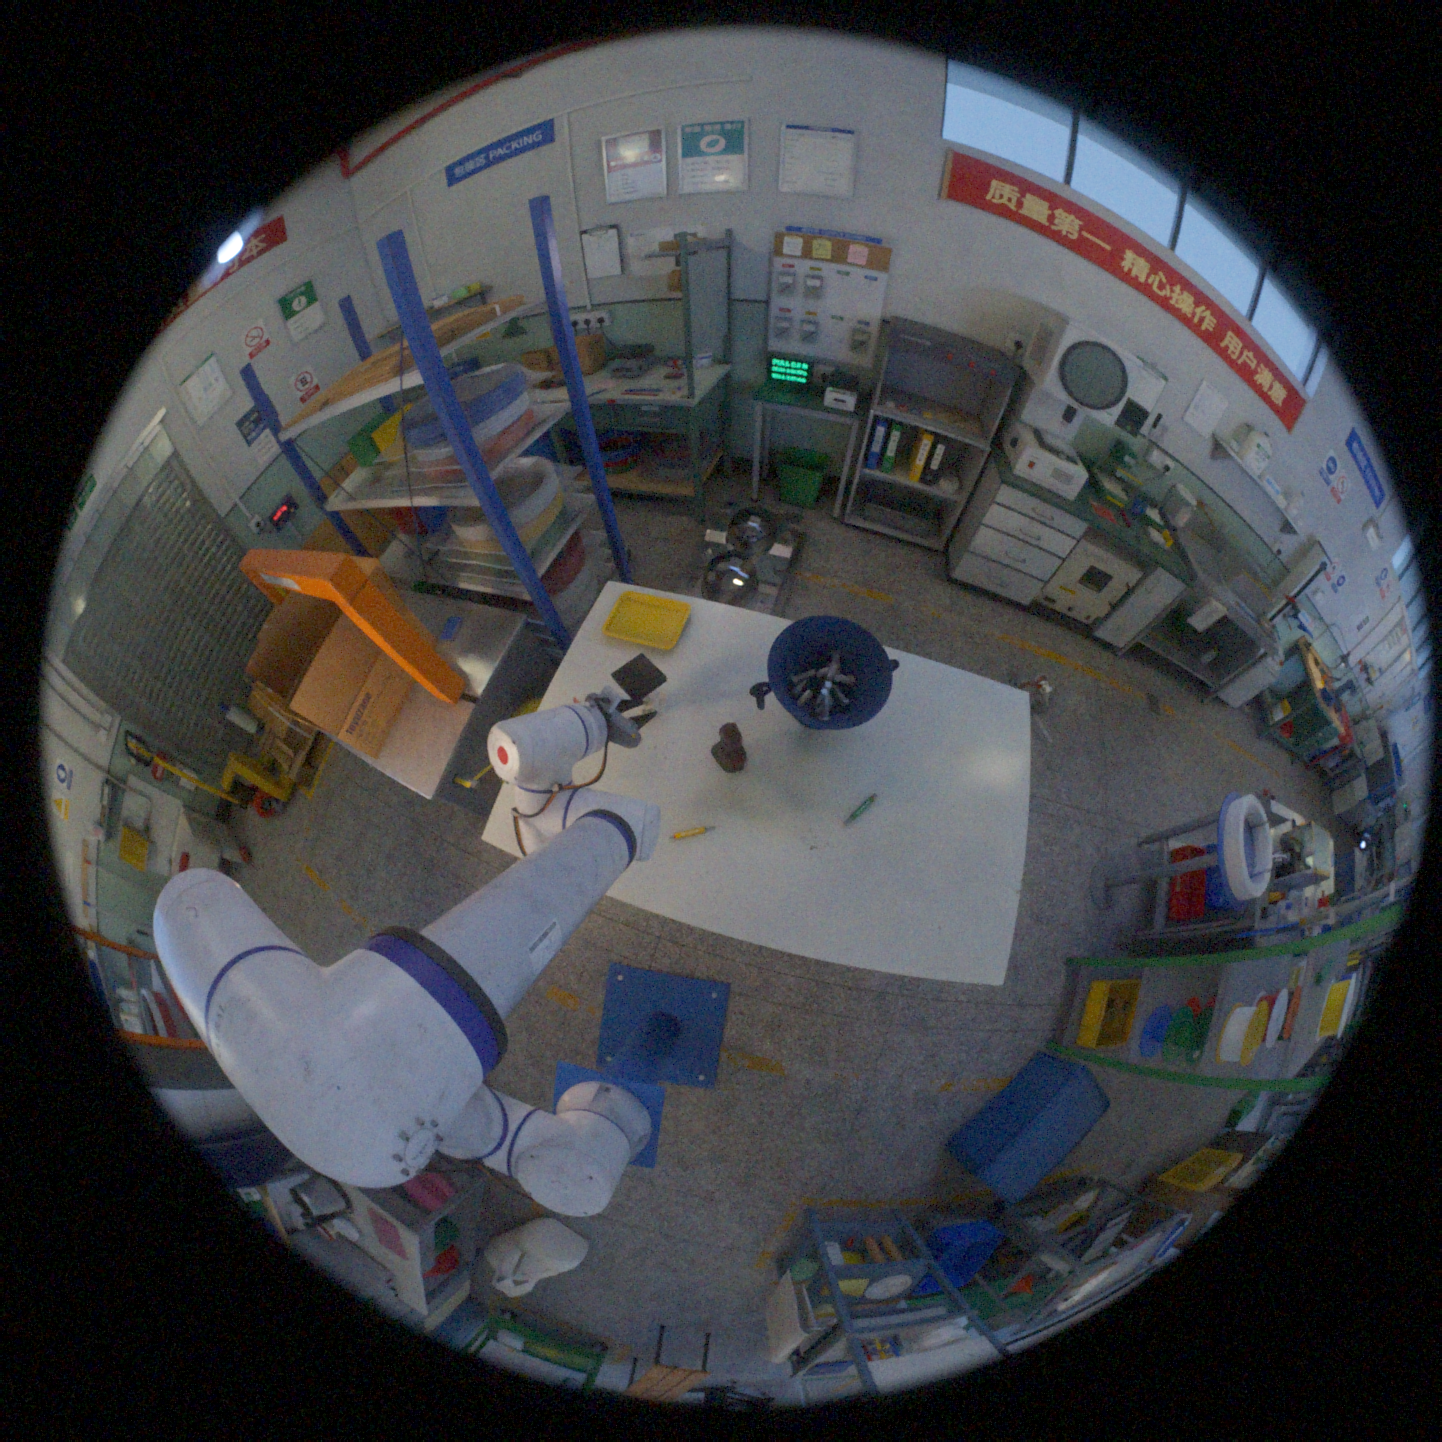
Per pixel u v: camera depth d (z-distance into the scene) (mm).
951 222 759
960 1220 692
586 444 1017
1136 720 1819
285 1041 77
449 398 515
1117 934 1339
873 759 911
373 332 1389
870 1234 717
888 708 963
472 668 1038
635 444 2128
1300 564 849
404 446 609
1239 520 1122
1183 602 1886
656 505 2392
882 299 1259
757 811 863
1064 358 891
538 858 404
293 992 108
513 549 888
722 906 782
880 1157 1007
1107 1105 741
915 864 813
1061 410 1221
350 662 759
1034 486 1405
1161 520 1447
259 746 1681
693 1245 784
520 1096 1101
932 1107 1099
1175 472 1241
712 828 847
